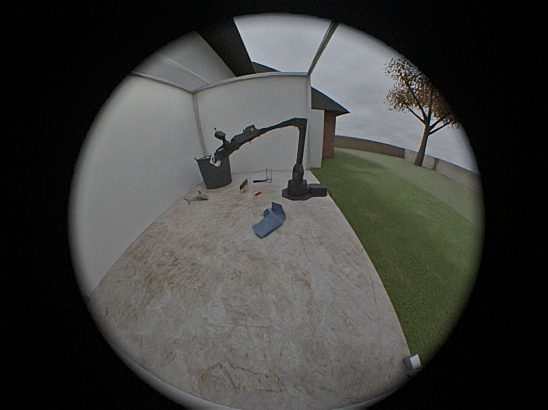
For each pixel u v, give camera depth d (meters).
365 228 1.721
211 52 0.858
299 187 0.726
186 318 0.244
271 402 0.109
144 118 0.445
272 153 1.238
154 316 0.227
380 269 1.141
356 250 0.410
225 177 0.990
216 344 0.203
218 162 0.662
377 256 1.288
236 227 0.558
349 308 0.258
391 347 0.153
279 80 0.791
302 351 0.194
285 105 0.941
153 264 0.380
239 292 0.319
